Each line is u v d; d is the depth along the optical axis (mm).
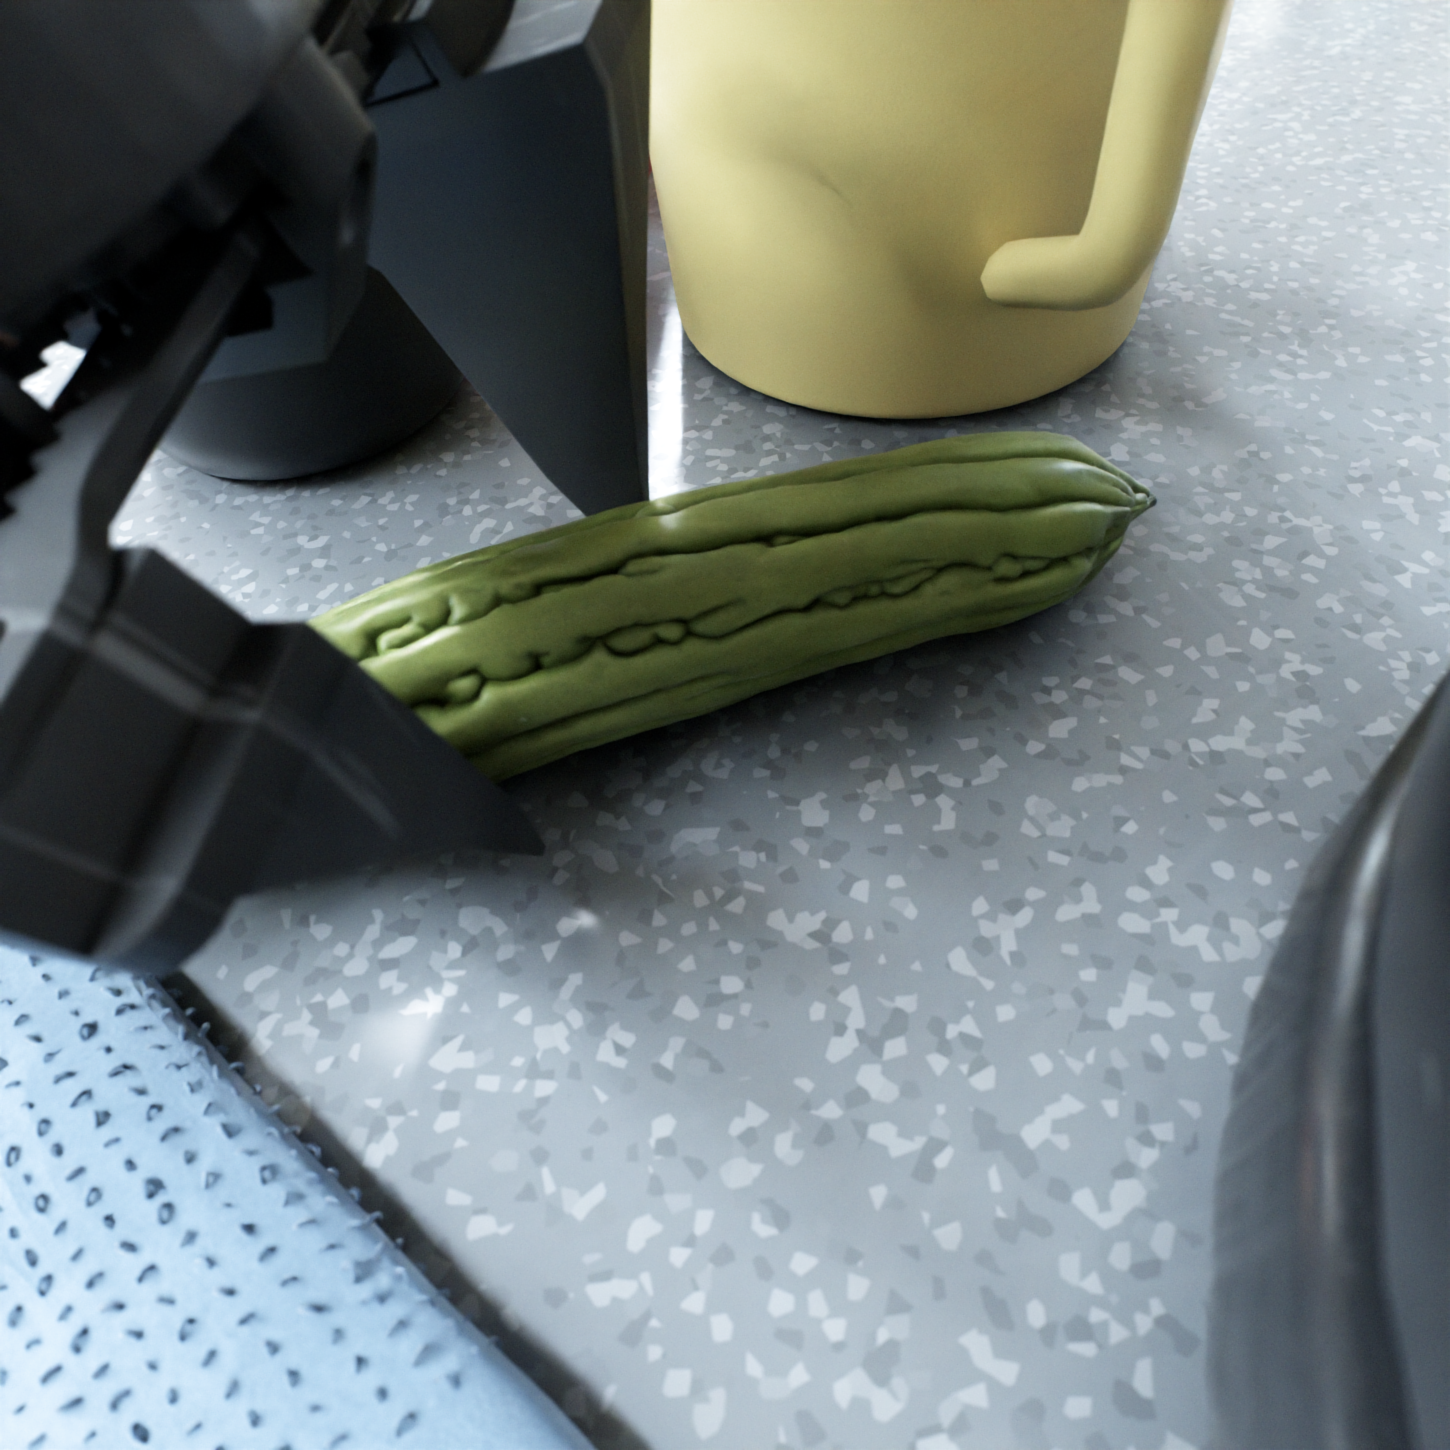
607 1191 130
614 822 167
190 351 87
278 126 82
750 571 156
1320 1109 70
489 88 122
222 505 232
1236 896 150
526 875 162
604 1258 125
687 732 178
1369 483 206
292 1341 113
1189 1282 119
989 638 187
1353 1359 60
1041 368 222
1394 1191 54
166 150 75
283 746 80
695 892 158
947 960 147
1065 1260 121
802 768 171
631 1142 134
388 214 142
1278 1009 84
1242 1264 75
